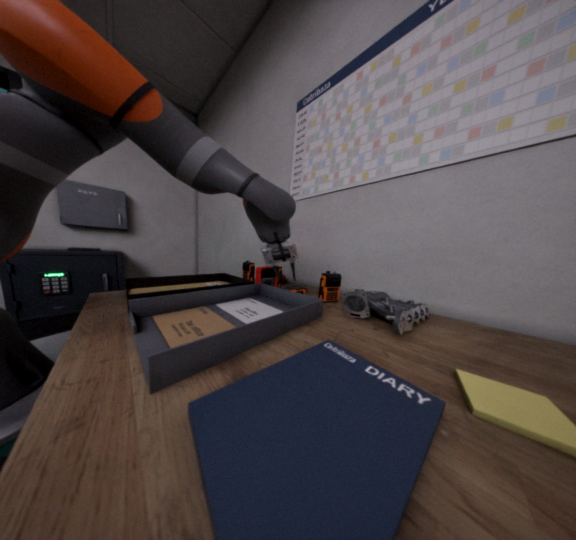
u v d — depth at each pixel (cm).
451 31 43.9
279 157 91.5
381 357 26.8
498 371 24.7
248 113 109.1
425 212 50.1
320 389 18.2
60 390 18.2
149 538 9.3
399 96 52.4
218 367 22.8
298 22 78.0
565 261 34.9
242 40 106.9
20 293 92.3
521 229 38.4
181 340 27.9
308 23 74.3
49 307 99.9
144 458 12.7
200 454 12.0
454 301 46.8
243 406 15.8
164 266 172.2
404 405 16.7
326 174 71.5
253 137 106.7
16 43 19.9
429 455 13.8
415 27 48.9
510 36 37.7
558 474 12.9
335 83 66.6
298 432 13.8
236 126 119.9
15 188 26.3
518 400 18.8
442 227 47.6
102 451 13.0
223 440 13.0
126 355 24.4
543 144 35.9
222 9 93.4
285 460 11.9
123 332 30.7
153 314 38.0
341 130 65.9
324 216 74.0
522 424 16.0
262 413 15.2
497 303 41.5
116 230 144.0
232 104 122.1
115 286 118.3
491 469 13.1
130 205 147.4
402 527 10.1
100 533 9.4
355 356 24.4
